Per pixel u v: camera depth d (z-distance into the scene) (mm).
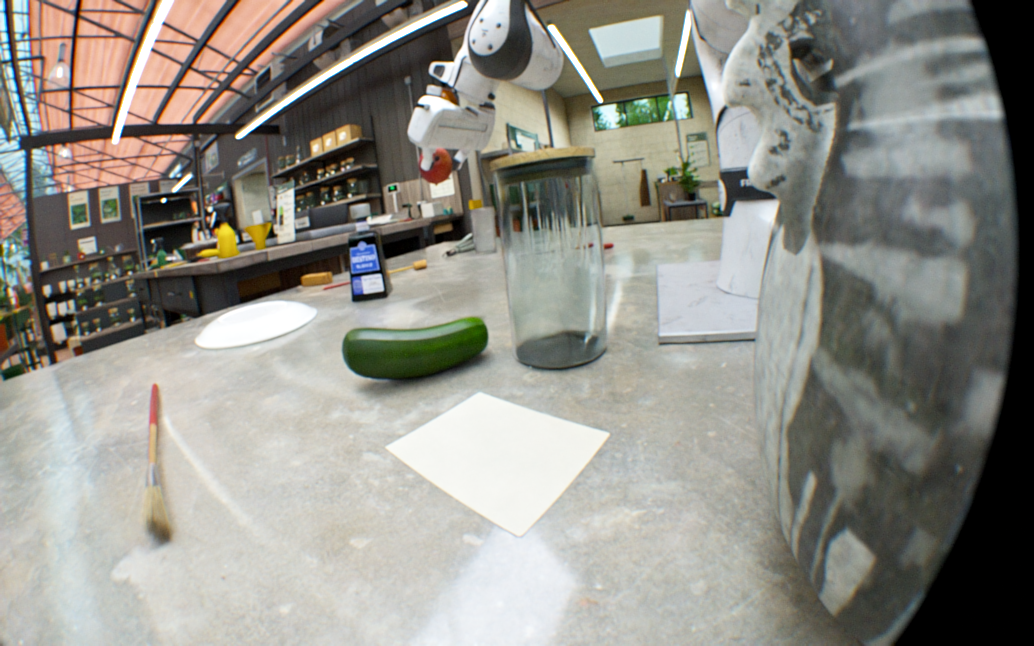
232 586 108
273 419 279
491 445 218
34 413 221
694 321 306
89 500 131
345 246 1409
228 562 122
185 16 4013
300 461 218
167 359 458
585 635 80
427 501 175
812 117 58
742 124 304
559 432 216
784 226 75
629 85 7447
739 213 331
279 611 100
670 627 69
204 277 1089
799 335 60
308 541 145
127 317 3013
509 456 203
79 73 4312
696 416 187
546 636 85
